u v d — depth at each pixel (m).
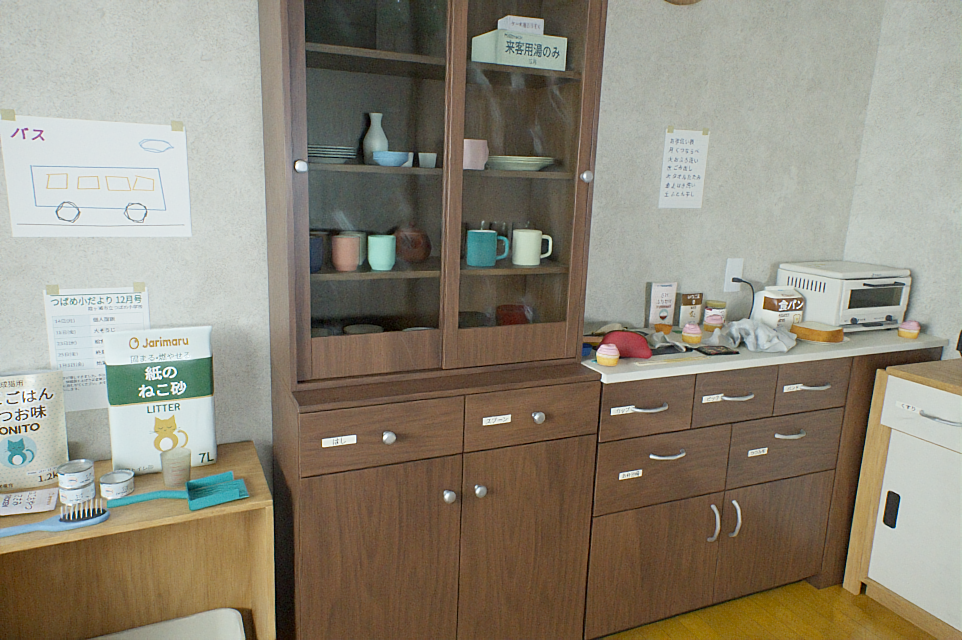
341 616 1.610
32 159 1.527
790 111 2.407
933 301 2.381
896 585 2.218
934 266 2.372
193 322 1.735
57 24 1.498
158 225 1.655
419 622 1.705
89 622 1.770
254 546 1.795
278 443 1.767
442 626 1.736
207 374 1.647
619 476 1.879
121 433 1.591
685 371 1.880
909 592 2.182
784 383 2.072
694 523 2.038
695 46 2.188
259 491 1.568
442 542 1.684
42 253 1.573
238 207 1.722
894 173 2.479
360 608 1.626
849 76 2.486
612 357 1.833
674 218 2.298
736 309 2.502
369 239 1.641
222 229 1.717
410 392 1.575
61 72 1.518
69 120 1.540
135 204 1.626
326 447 1.506
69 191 1.567
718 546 2.104
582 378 1.757
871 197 2.560
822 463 2.223
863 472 2.274
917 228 2.416
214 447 1.694
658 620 2.144
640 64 2.118
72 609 1.747
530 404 1.707
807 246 2.582
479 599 1.767
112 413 1.579
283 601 1.827
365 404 1.523
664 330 2.231
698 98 2.235
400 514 1.618
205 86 1.637
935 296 2.374
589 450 1.816
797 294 2.353
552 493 1.794
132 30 1.555
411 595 1.678
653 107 2.171
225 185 1.699
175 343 1.612
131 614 1.809
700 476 2.008
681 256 2.344
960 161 2.283
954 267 2.315
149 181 1.628
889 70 2.479
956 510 2.038
